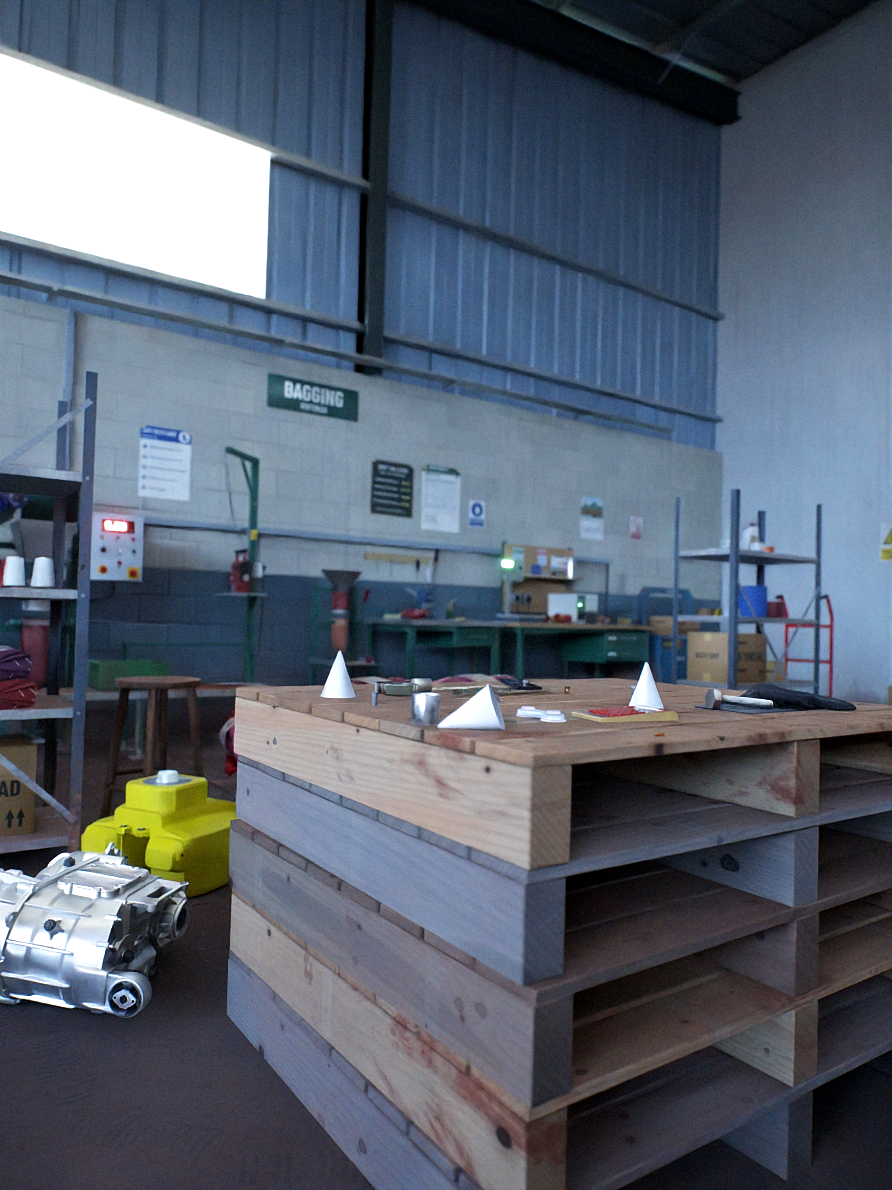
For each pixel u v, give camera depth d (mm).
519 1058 1031
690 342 9474
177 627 6002
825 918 1716
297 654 6540
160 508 5938
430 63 7443
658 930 1229
